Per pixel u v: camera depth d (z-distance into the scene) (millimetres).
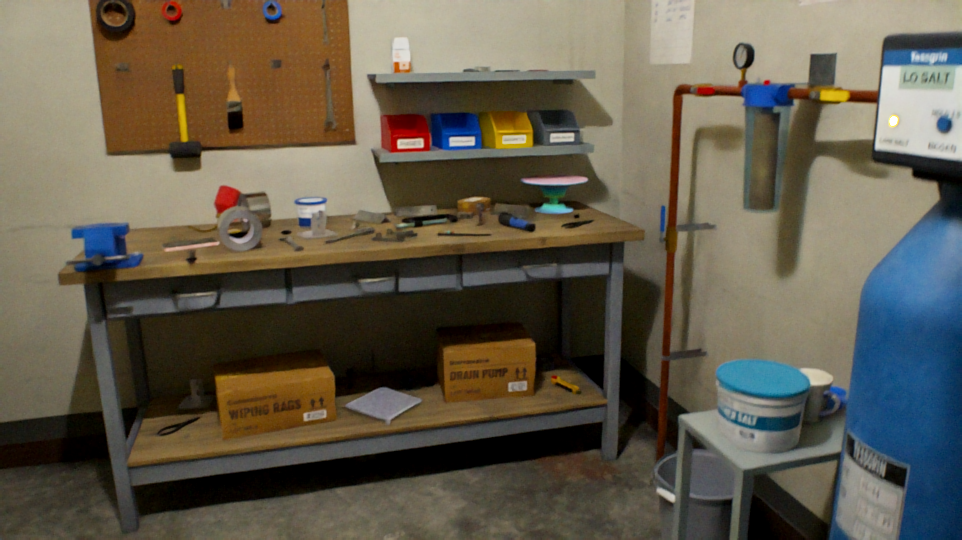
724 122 2363
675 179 2398
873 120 1760
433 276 2418
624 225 2581
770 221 2178
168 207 2689
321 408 2545
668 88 2684
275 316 2885
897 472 1158
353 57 2735
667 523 2160
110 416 2255
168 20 2524
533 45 2898
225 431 2437
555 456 2809
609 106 3039
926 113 1067
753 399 1527
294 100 2694
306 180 2795
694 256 2606
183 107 2573
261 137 2694
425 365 3096
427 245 2332
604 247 2553
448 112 2874
